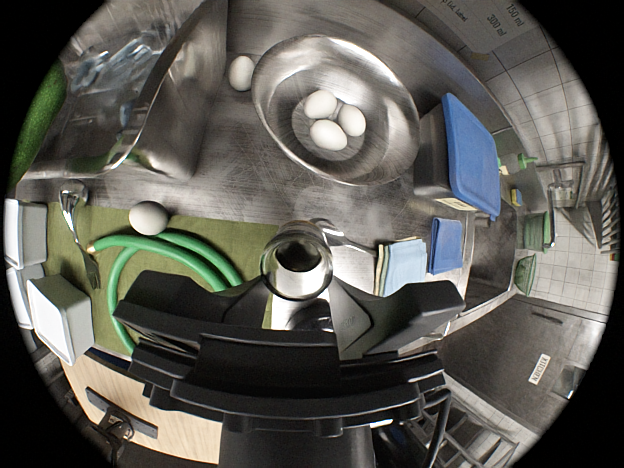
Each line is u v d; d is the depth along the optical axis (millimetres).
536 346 465
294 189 233
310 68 194
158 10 66
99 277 148
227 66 193
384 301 54
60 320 72
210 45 107
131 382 150
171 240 175
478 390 738
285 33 164
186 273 195
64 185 94
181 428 171
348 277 261
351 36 162
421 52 158
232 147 207
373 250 262
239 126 207
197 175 196
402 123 212
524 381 430
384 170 211
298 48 156
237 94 203
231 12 118
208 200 202
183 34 57
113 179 149
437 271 312
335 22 142
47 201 100
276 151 224
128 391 145
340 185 252
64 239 122
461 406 735
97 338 140
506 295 532
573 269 350
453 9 78
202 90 137
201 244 188
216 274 198
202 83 131
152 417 154
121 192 162
